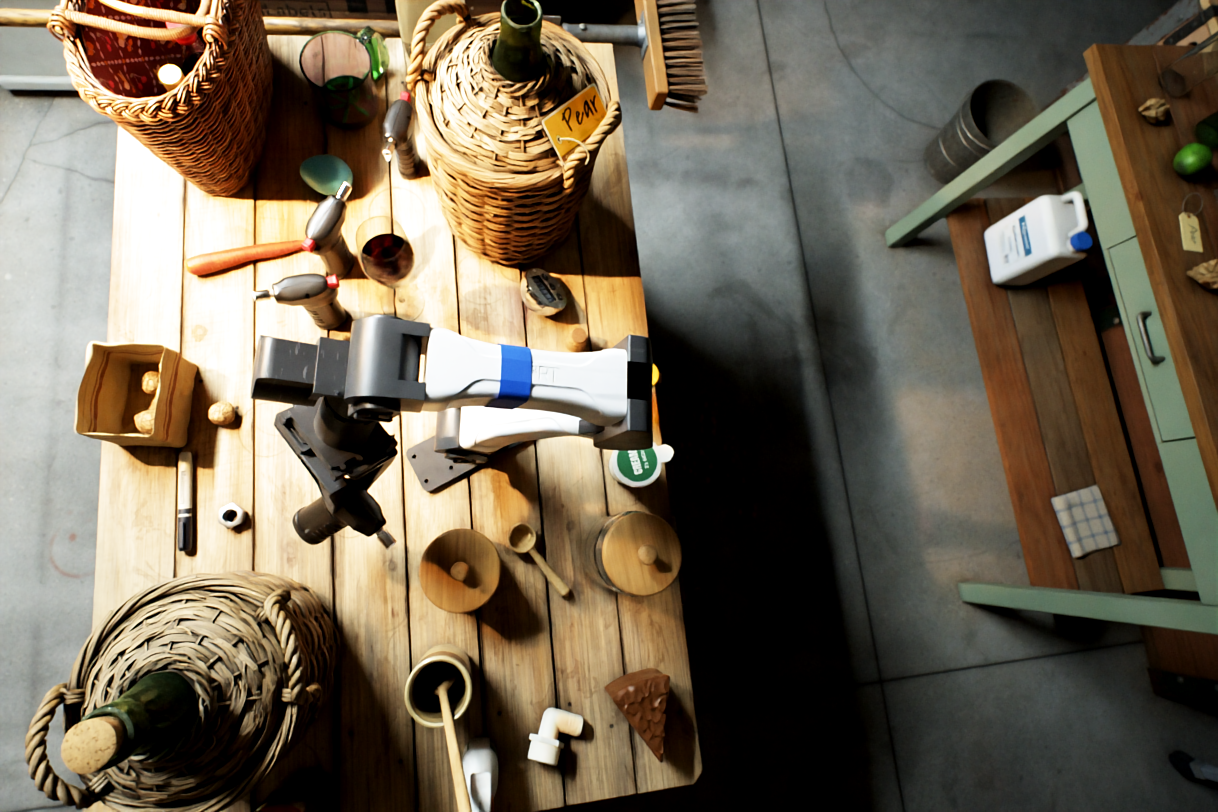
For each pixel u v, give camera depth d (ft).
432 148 2.471
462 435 2.521
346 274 3.120
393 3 5.336
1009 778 5.930
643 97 6.934
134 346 2.669
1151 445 6.213
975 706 6.029
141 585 2.720
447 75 2.393
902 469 6.441
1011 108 6.794
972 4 7.918
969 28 7.827
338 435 1.998
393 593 2.859
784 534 6.117
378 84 3.384
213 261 2.976
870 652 5.994
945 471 6.506
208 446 2.878
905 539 6.285
